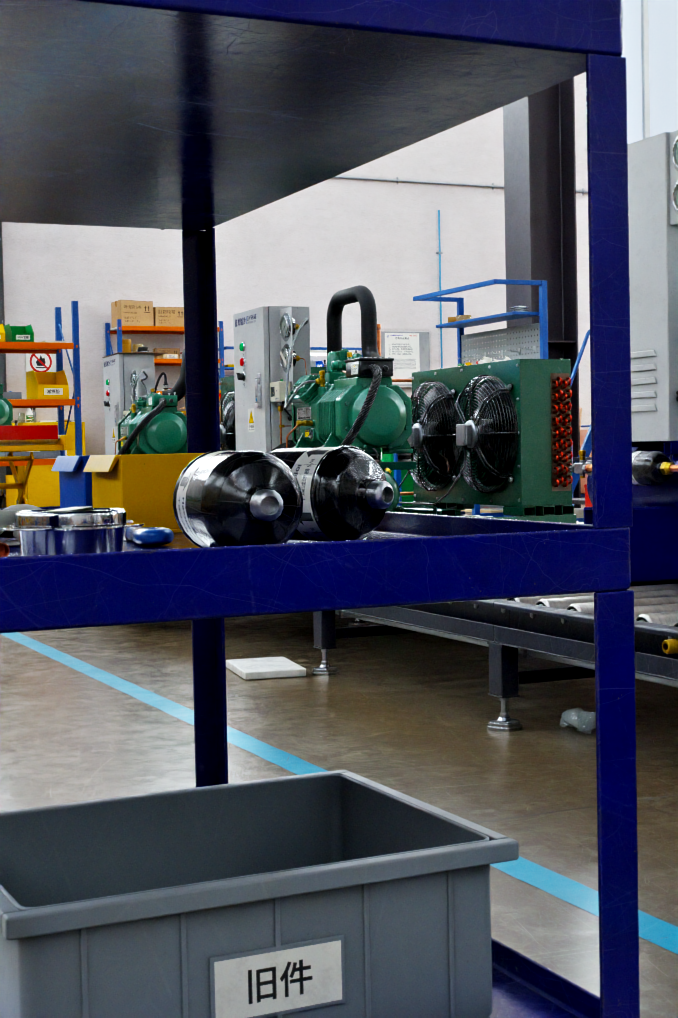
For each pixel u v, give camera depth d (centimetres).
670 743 292.5
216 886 97.0
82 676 397.7
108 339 1532.7
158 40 93.6
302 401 458.2
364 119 117.2
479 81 105.8
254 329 496.3
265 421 489.5
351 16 91.6
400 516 131.5
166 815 123.3
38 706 351.5
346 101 111.0
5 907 93.3
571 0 98.0
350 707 341.1
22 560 84.2
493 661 310.9
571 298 1073.7
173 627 505.4
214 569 88.9
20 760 289.4
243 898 97.7
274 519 105.0
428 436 513.1
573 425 1077.0
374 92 108.4
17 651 451.7
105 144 124.5
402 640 458.4
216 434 172.6
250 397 502.0
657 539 336.8
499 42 96.0
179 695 363.1
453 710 334.4
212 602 88.9
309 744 299.2
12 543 128.7
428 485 529.4
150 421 631.9
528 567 97.8
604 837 100.7
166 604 87.7
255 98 109.5
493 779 264.2
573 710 331.2
